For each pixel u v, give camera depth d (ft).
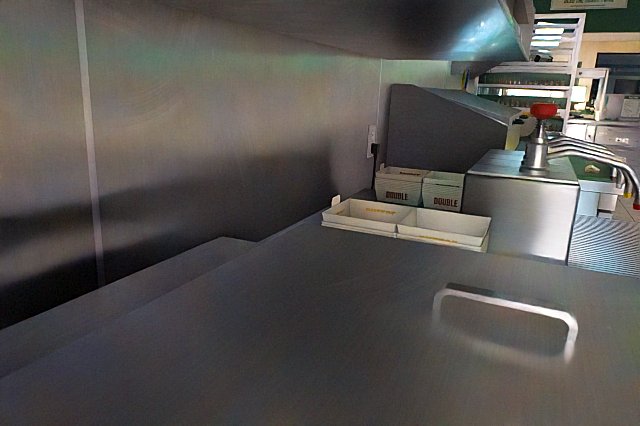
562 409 1.072
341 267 1.877
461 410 1.055
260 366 1.190
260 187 3.419
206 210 2.880
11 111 1.738
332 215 2.656
